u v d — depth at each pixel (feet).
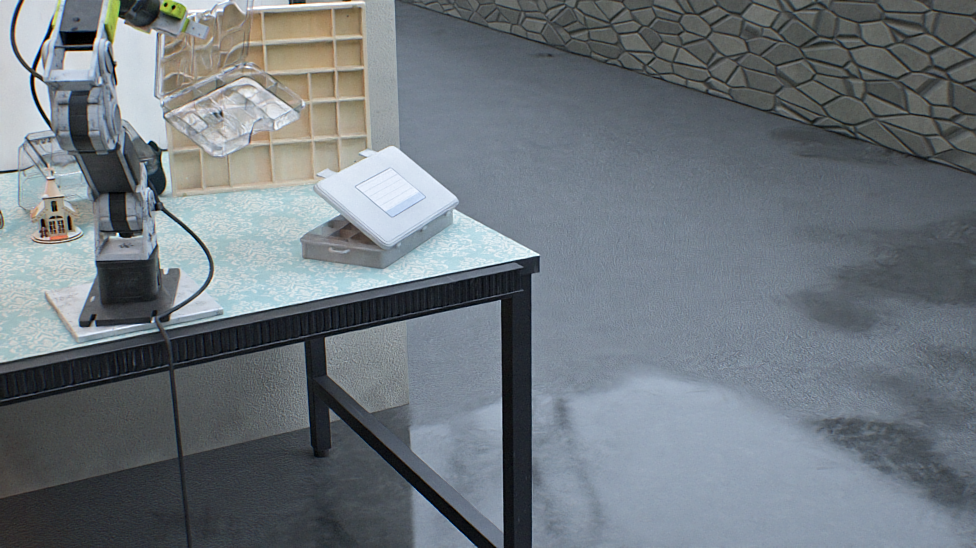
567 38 27.386
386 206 7.308
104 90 5.709
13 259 7.322
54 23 5.763
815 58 20.839
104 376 6.146
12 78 8.900
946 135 18.710
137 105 9.358
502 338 7.517
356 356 11.278
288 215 8.037
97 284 6.728
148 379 10.453
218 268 7.147
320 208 8.167
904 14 19.024
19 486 10.216
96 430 10.376
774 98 21.882
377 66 10.578
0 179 8.867
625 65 25.643
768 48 21.802
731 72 22.772
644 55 25.013
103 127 5.714
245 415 10.949
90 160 6.082
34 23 8.891
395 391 11.567
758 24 21.923
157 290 6.525
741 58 22.467
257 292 6.794
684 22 23.721
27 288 6.885
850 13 19.985
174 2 6.567
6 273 7.107
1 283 6.961
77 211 7.736
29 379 5.973
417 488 8.999
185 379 10.602
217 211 8.130
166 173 8.965
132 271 6.427
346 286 6.864
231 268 7.145
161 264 7.218
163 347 6.249
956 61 18.321
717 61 23.066
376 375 11.427
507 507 7.849
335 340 11.137
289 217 7.999
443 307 6.963
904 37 19.100
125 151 6.066
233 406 10.873
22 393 5.976
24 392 5.989
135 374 6.215
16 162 9.089
